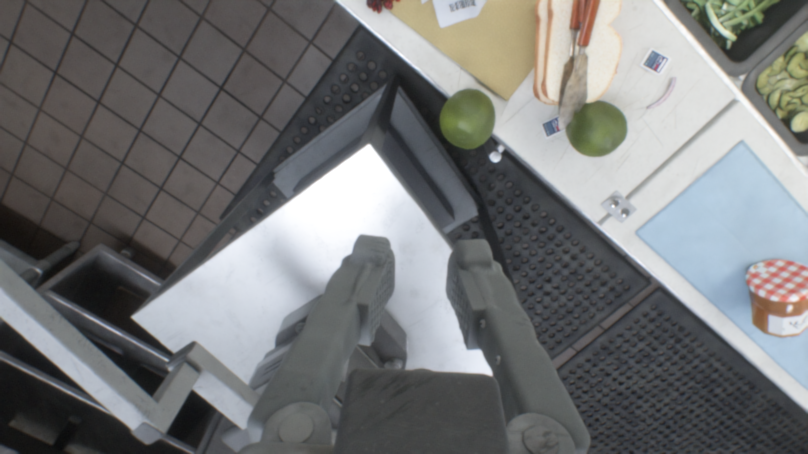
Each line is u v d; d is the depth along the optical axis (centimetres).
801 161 63.4
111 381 41.3
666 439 214.6
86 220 168.2
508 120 58.4
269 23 137.3
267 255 69.3
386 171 63.0
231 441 56.5
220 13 136.2
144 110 149.5
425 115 147.9
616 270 173.1
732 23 58.0
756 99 59.5
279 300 73.0
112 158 157.0
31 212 166.8
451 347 76.8
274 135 152.7
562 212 162.6
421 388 8.6
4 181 161.4
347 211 65.8
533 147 60.0
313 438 11.1
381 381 8.7
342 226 66.9
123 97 147.7
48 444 125.8
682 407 205.1
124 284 161.3
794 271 63.0
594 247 168.8
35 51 141.5
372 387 8.5
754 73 58.0
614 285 176.1
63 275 138.7
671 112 57.6
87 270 157.3
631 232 65.3
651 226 64.7
